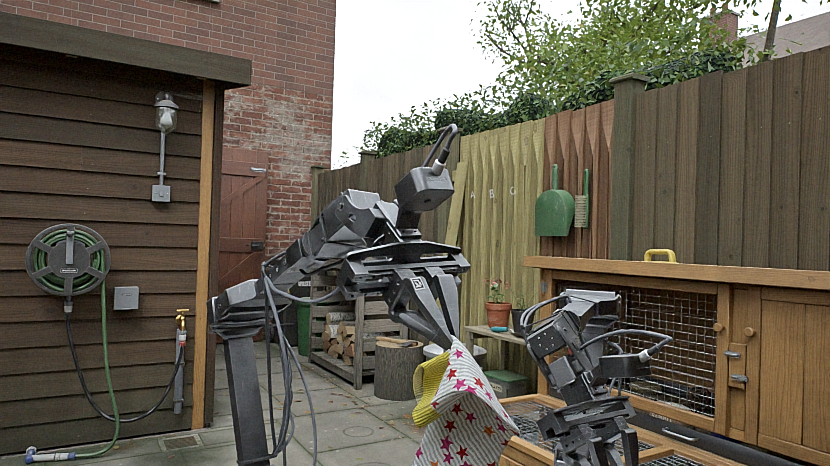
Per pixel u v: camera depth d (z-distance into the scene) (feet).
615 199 8.583
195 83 10.049
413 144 19.804
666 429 5.610
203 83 10.122
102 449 9.065
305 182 20.025
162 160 9.682
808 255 6.356
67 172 9.071
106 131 9.346
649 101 8.207
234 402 2.736
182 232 9.972
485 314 11.411
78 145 9.152
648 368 2.159
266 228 19.309
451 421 1.744
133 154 9.565
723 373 5.085
